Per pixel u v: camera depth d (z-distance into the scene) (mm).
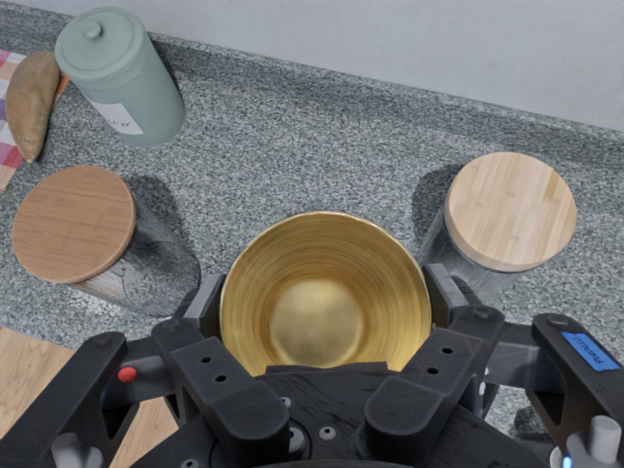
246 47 588
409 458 79
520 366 123
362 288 239
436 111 559
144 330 531
